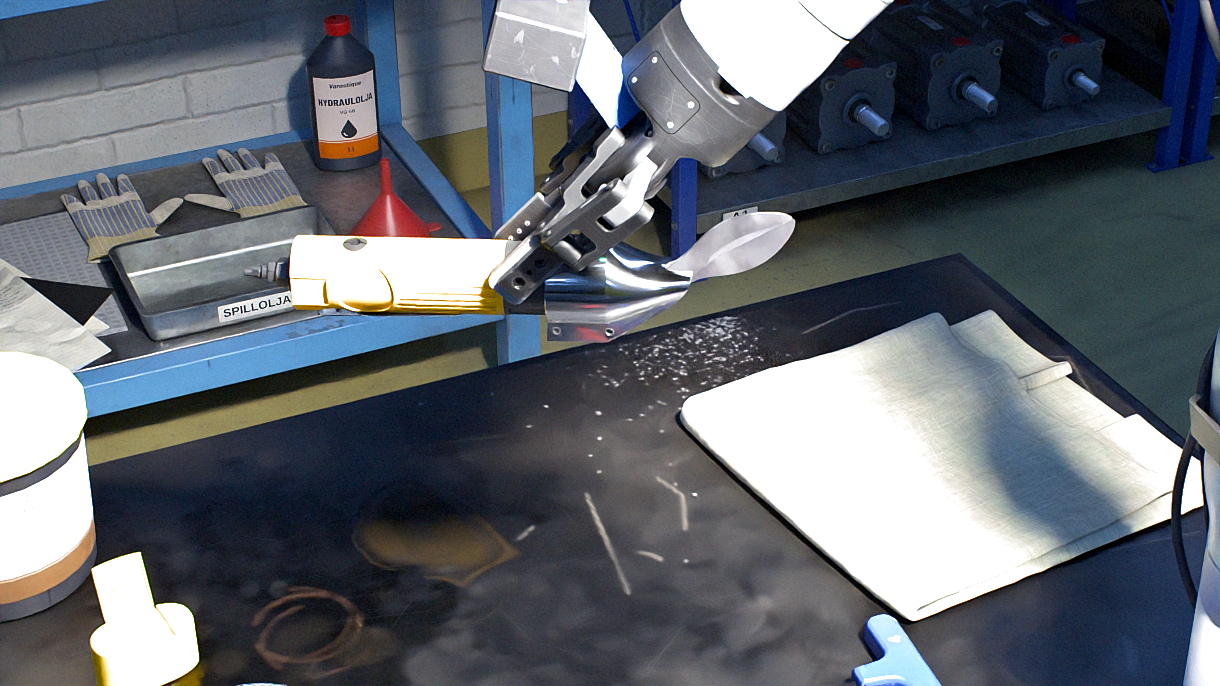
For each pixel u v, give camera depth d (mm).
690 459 1475
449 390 1551
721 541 1397
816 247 3555
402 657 1304
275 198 3278
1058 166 3786
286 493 1447
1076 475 1439
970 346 1584
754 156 3513
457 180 3721
